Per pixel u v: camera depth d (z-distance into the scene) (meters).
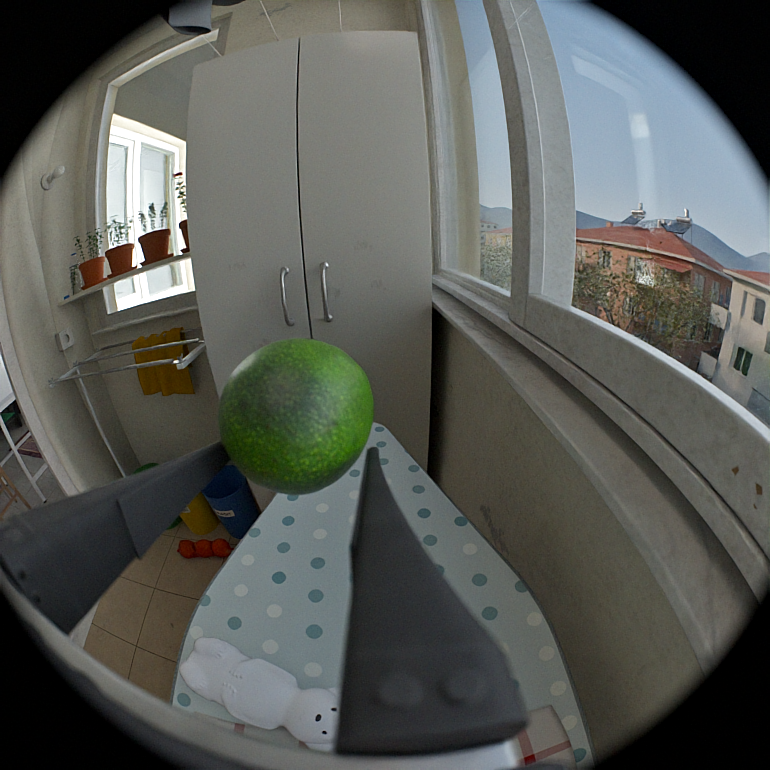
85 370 0.969
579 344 0.272
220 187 0.554
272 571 0.267
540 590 0.331
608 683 0.135
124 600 0.763
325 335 0.751
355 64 0.432
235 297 0.684
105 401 1.117
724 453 0.099
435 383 1.016
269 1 0.396
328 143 0.538
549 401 0.291
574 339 0.280
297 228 0.628
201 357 1.128
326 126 0.516
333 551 0.295
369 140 0.543
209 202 0.566
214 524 1.258
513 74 0.225
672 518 0.132
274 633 0.203
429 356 0.797
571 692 0.120
